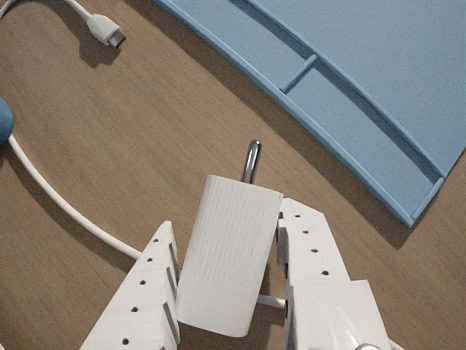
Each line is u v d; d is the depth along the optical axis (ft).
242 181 0.337
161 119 0.463
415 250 0.415
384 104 0.438
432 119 0.430
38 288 0.441
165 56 0.477
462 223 0.414
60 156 0.466
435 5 0.455
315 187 0.437
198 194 0.445
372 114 0.437
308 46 0.448
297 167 0.442
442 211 0.419
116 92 0.474
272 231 0.309
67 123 0.473
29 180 0.465
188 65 0.472
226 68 0.467
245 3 0.473
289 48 0.458
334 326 0.172
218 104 0.461
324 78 0.448
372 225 0.424
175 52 0.476
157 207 0.446
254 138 0.451
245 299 0.292
